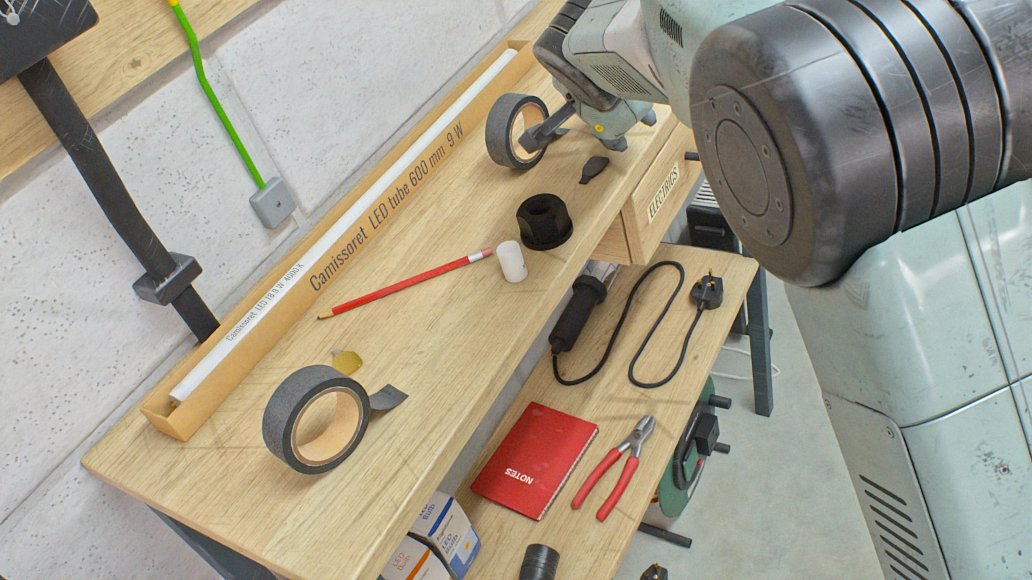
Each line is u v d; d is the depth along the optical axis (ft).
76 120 1.855
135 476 2.075
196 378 2.171
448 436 1.919
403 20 3.023
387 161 2.805
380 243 2.599
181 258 2.267
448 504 3.130
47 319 2.049
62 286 2.069
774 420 5.207
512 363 2.113
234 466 2.016
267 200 2.552
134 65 2.074
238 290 2.584
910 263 0.816
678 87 1.126
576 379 3.969
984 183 0.819
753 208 0.924
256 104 2.506
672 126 2.801
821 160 0.760
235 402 2.196
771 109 0.793
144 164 2.213
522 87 3.172
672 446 3.554
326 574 1.711
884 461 0.931
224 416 2.164
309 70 2.669
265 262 2.662
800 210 0.821
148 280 2.223
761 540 4.615
